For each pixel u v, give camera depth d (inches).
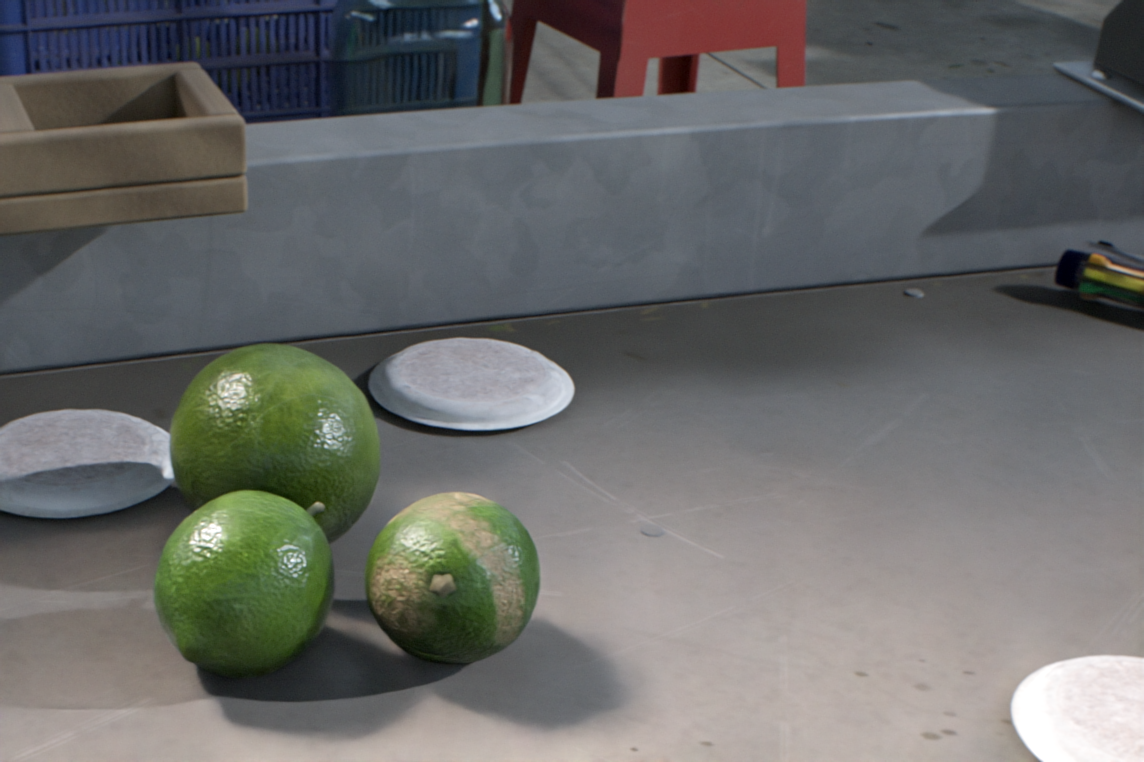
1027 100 26.51
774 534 21.06
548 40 141.01
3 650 18.81
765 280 26.84
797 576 20.29
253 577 17.38
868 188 26.39
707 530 21.10
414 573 17.60
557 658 18.85
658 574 20.27
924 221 27.03
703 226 25.97
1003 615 19.71
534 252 25.43
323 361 19.82
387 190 24.21
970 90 26.82
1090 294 27.06
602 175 25.01
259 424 18.99
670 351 25.20
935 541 21.01
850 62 138.29
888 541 20.99
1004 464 22.66
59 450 21.80
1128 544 21.07
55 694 18.17
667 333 25.71
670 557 20.58
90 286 23.78
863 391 24.31
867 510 21.59
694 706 18.18
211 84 22.06
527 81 131.50
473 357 24.12
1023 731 17.72
